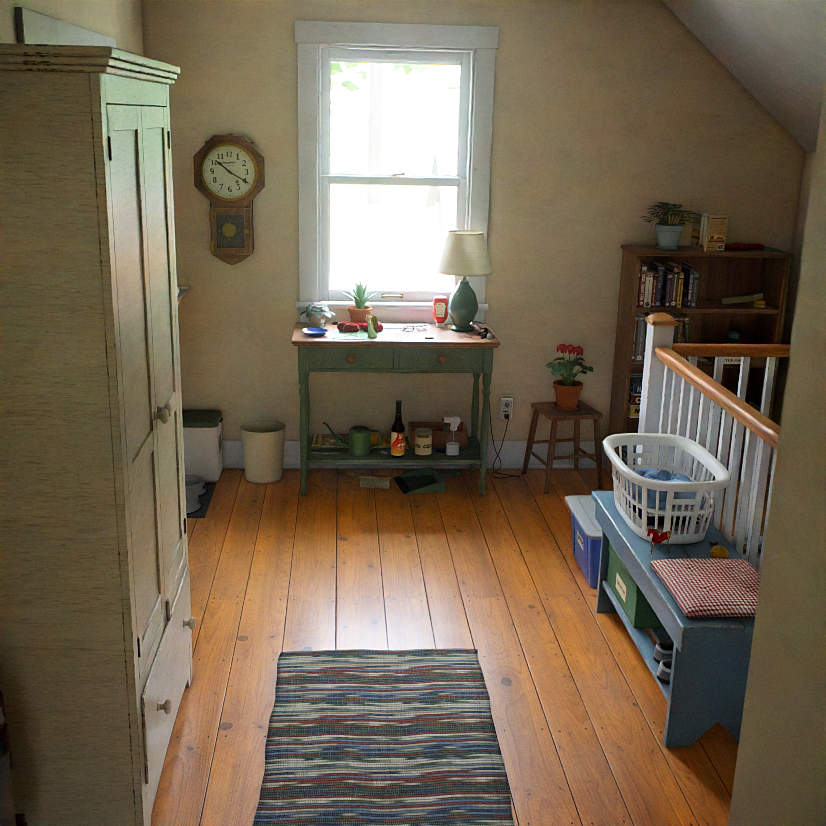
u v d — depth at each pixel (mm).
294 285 5248
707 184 5244
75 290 2202
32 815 2561
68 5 3533
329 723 3195
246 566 4298
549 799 2871
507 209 5212
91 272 2194
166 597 2918
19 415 2271
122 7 4407
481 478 5142
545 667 3563
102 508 2346
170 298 2990
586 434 5585
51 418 2278
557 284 5339
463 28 4931
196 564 4305
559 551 4522
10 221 2153
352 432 5106
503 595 4093
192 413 5293
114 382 2265
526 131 5109
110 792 2558
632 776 2980
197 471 5223
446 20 4936
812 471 914
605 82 5068
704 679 3066
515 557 4450
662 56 5051
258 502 5008
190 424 5147
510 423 5537
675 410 4163
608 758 3062
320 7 4882
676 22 5010
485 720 3224
